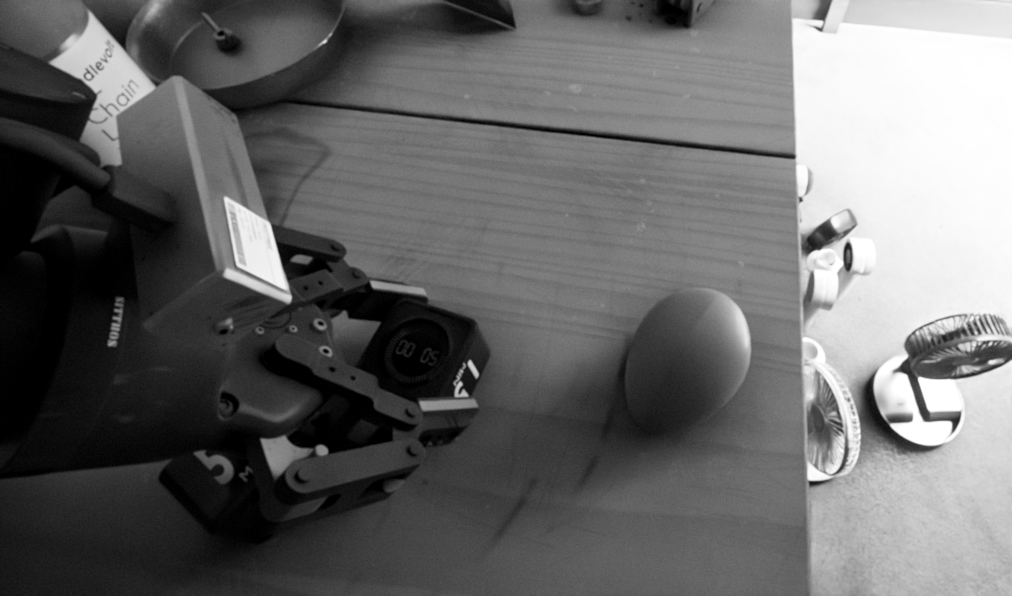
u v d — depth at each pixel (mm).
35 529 287
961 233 1393
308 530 289
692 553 285
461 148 423
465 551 285
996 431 1143
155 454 194
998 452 1122
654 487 301
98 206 148
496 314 353
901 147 1538
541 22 501
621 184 407
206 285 150
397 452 238
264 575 278
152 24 444
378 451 232
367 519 292
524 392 327
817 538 1038
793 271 372
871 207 1431
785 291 364
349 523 291
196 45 463
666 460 309
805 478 305
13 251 160
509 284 364
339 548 285
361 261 371
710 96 455
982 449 1124
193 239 157
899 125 1581
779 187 408
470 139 428
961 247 1372
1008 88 1664
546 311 354
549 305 356
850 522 1053
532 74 466
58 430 166
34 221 163
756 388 330
